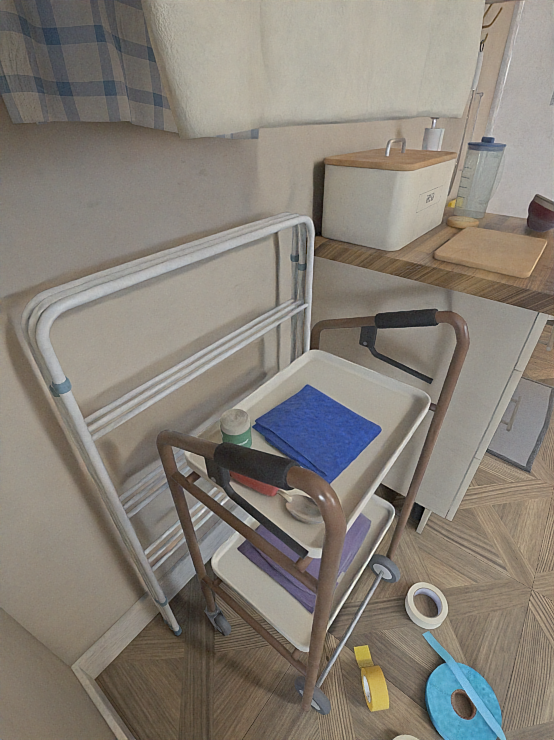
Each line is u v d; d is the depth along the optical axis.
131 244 0.587
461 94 0.444
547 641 0.949
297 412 0.681
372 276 0.892
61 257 0.510
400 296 0.870
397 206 0.805
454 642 0.958
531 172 1.948
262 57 0.237
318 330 0.830
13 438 0.546
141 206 0.577
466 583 1.083
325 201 0.907
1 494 0.560
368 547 0.866
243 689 0.887
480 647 0.946
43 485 0.614
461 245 0.860
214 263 0.745
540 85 1.728
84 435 0.524
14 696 0.395
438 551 1.167
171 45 0.163
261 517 0.469
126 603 0.919
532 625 0.982
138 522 0.845
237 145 0.681
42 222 0.475
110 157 0.512
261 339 0.974
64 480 0.645
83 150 0.481
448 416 0.938
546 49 1.646
